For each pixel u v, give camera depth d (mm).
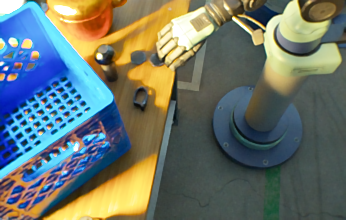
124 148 852
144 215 809
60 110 941
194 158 1762
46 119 928
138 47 1038
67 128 612
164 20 1086
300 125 1791
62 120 926
